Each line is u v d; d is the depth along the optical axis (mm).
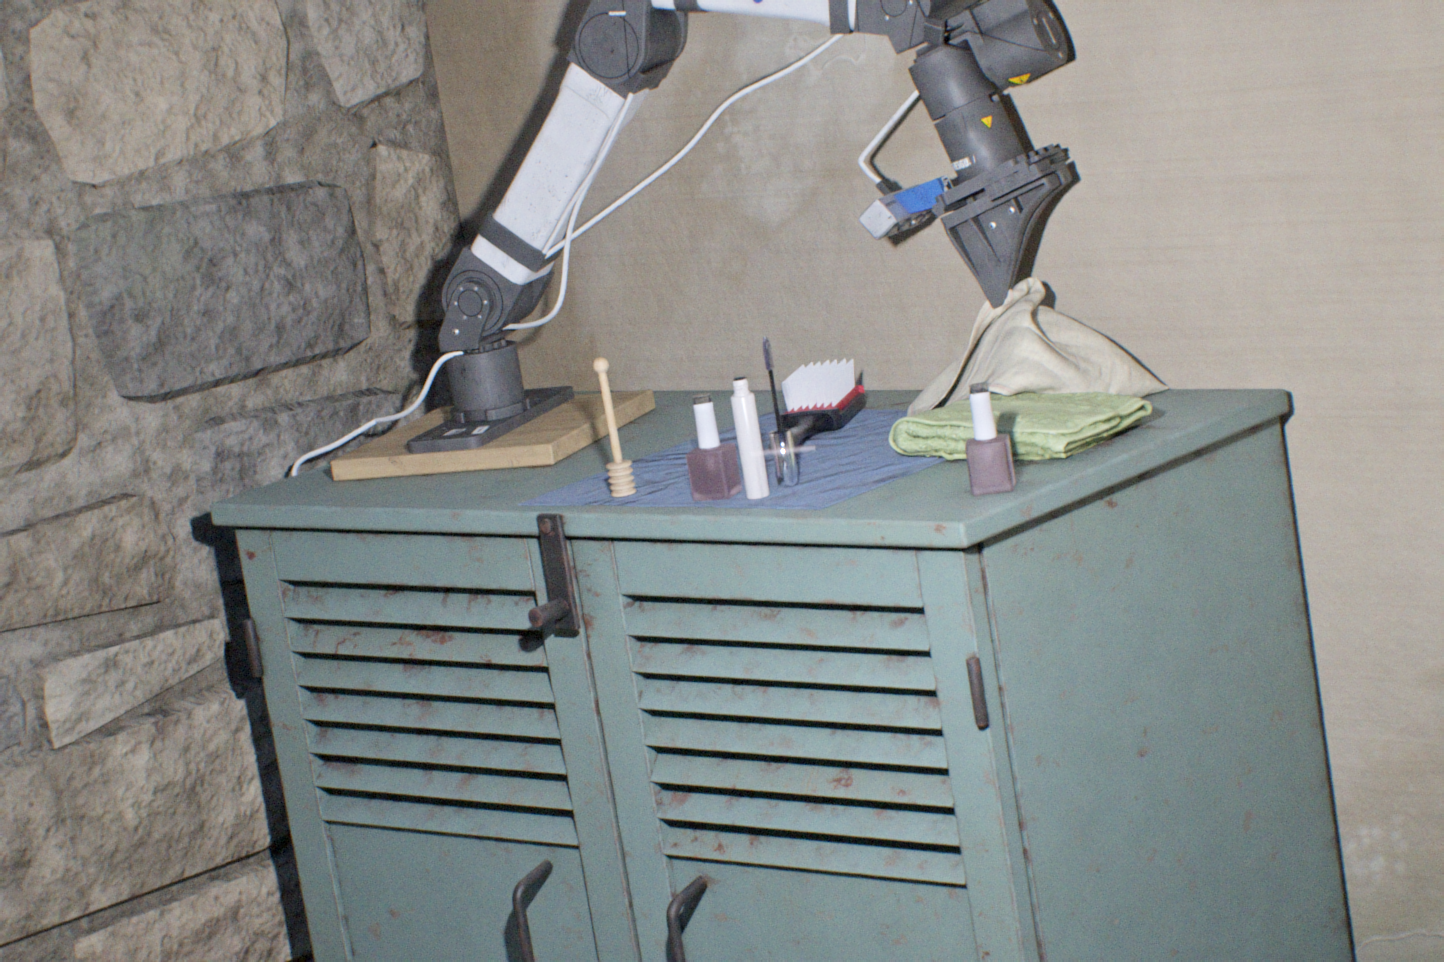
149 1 3573
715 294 3665
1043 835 3058
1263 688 3264
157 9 3579
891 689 3089
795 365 3623
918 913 3113
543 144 3462
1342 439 3257
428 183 3814
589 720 3291
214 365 3626
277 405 3692
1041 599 3053
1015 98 3388
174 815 3592
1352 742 3324
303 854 3572
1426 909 3316
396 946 3529
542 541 3249
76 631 3528
